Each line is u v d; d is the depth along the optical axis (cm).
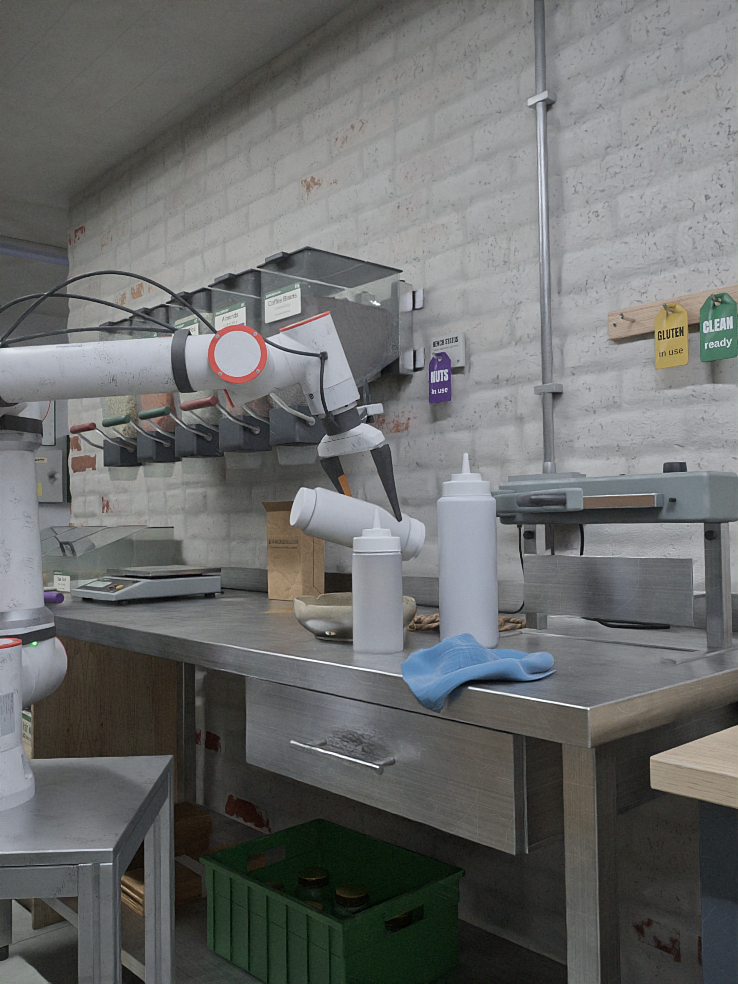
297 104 225.3
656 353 145.4
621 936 153.0
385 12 200.7
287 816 225.5
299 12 212.5
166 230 276.1
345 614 128.2
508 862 172.2
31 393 118.9
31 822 109.5
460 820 96.7
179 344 117.9
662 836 147.4
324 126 217.0
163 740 256.4
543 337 163.3
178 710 250.8
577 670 103.7
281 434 175.7
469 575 119.1
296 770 118.9
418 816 101.5
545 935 164.8
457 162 183.9
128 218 296.7
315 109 220.6
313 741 112.9
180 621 162.4
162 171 278.9
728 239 139.9
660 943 147.5
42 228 363.7
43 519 507.7
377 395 201.6
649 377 150.1
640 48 152.5
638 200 151.9
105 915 99.9
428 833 188.4
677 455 146.4
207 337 119.1
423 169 191.7
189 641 137.8
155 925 136.1
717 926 78.7
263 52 230.3
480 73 179.2
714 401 141.7
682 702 94.9
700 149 143.5
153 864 136.0
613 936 89.0
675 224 147.6
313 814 217.5
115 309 301.9
